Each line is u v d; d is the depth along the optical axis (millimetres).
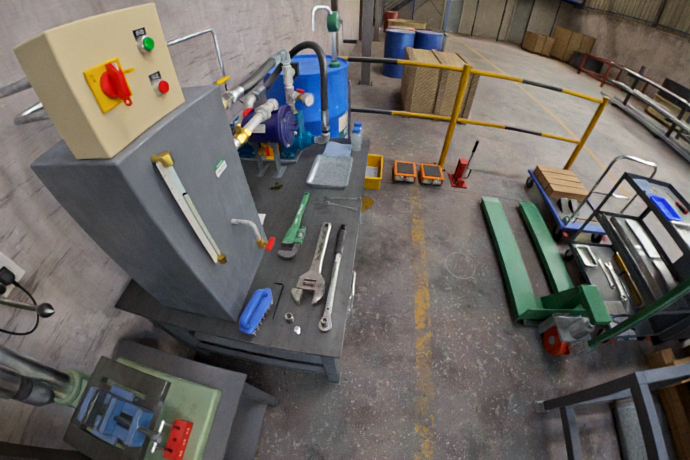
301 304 820
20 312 441
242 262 784
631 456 827
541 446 970
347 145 1479
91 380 459
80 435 371
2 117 360
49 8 385
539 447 968
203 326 751
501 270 1728
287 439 1049
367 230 1975
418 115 2176
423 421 1112
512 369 1263
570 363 1249
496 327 1442
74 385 449
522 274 1604
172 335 1032
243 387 766
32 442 396
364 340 1407
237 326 759
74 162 327
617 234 1284
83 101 257
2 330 351
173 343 1118
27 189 458
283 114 1020
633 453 834
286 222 1067
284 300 828
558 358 1278
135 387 468
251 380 1234
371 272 1720
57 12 411
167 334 1077
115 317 783
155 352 764
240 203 738
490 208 2050
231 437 891
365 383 1246
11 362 306
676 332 1071
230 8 1209
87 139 297
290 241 964
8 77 348
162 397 470
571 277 1671
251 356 1164
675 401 889
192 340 1144
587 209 1930
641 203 2337
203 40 1072
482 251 1846
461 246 1878
